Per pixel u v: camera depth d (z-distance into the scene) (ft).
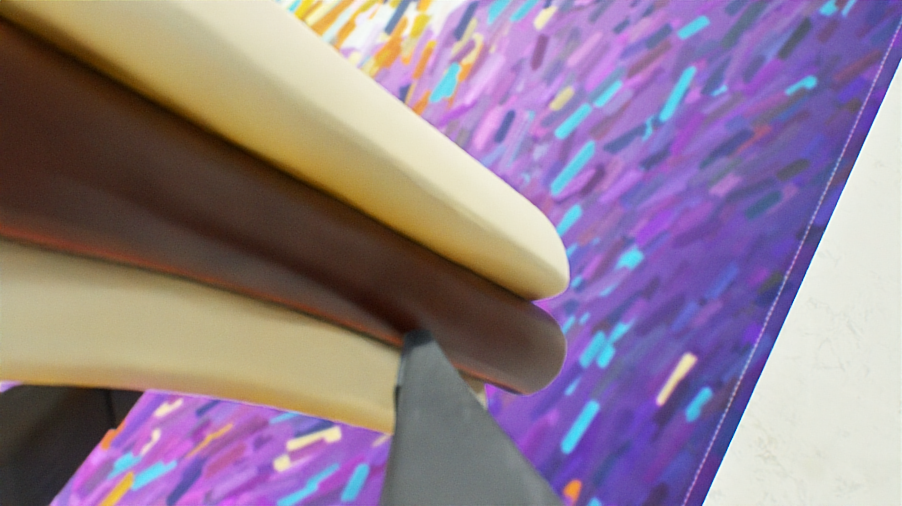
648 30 1.165
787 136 1.090
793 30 1.135
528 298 0.528
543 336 0.505
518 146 1.138
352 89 0.328
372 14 1.235
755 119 1.103
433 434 0.313
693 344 1.025
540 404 1.028
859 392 0.984
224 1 0.249
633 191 1.096
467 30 1.204
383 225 0.404
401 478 0.282
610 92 1.144
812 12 1.139
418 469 0.287
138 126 0.251
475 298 0.455
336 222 0.363
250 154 0.317
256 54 0.261
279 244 0.331
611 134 1.124
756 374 1.004
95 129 0.234
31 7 0.215
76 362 0.264
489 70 1.179
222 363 0.333
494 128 1.151
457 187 0.398
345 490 1.028
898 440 0.962
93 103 0.233
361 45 1.221
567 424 1.016
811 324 1.015
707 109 1.117
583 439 1.008
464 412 0.331
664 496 0.976
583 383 1.029
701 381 1.010
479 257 0.448
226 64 0.253
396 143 0.353
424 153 0.376
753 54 1.132
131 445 1.083
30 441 0.311
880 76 1.098
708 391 1.006
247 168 0.307
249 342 0.354
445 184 0.388
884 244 1.033
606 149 1.119
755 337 1.017
